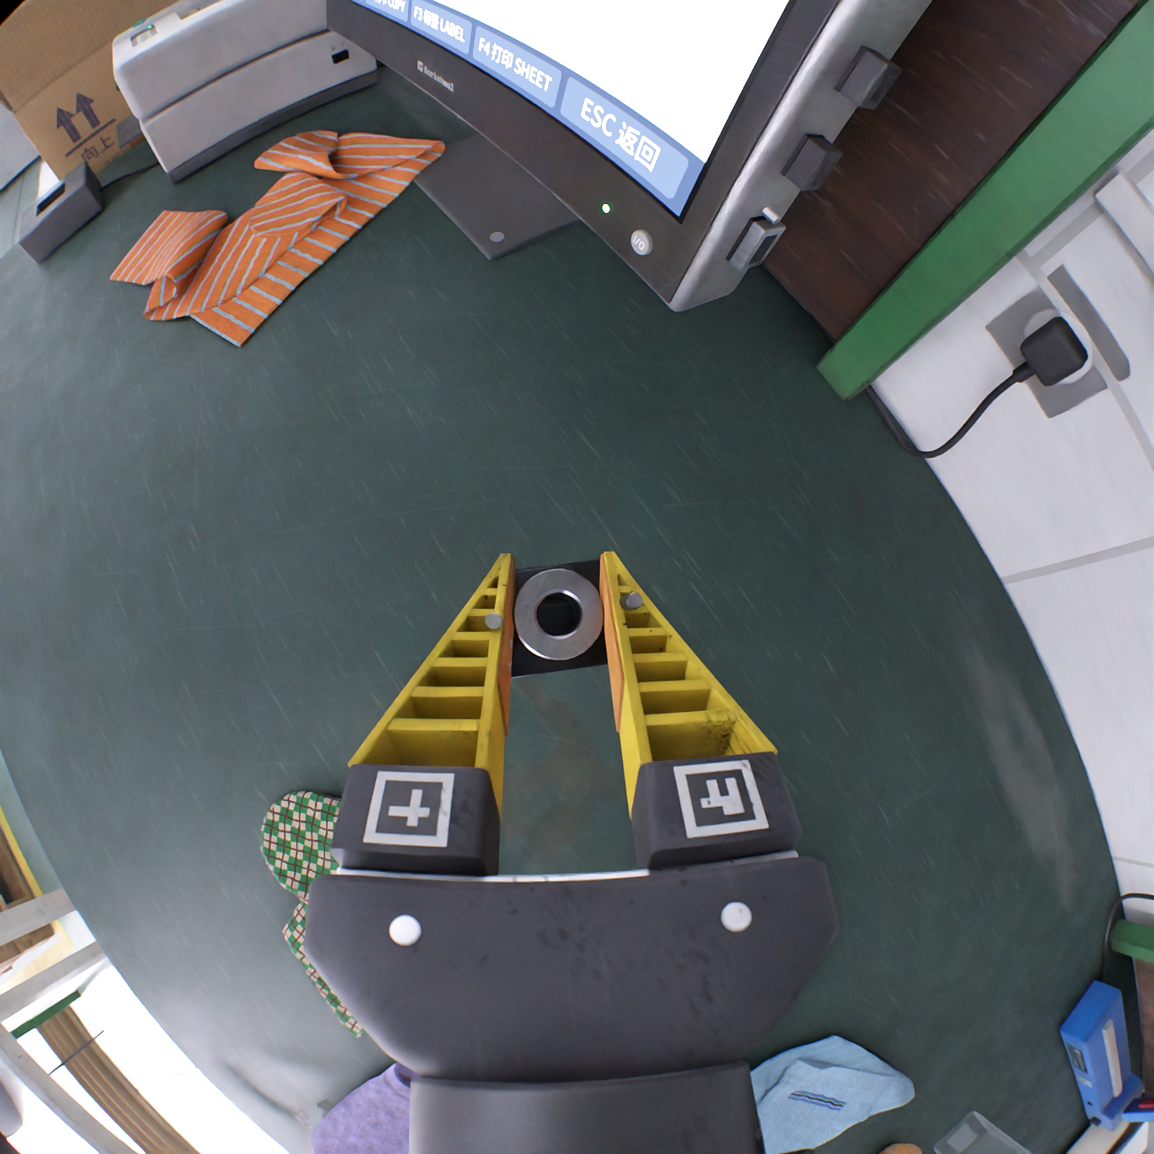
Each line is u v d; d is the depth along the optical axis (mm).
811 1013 281
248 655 282
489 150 374
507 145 240
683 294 227
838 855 307
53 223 278
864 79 108
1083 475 251
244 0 201
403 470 316
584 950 75
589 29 147
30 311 292
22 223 257
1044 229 170
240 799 264
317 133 363
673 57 136
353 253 343
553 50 168
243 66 271
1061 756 347
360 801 100
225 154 352
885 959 295
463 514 316
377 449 317
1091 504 255
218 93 277
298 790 272
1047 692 355
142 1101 649
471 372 335
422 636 300
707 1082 51
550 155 223
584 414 339
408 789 103
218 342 315
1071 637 321
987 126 147
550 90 188
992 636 355
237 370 313
